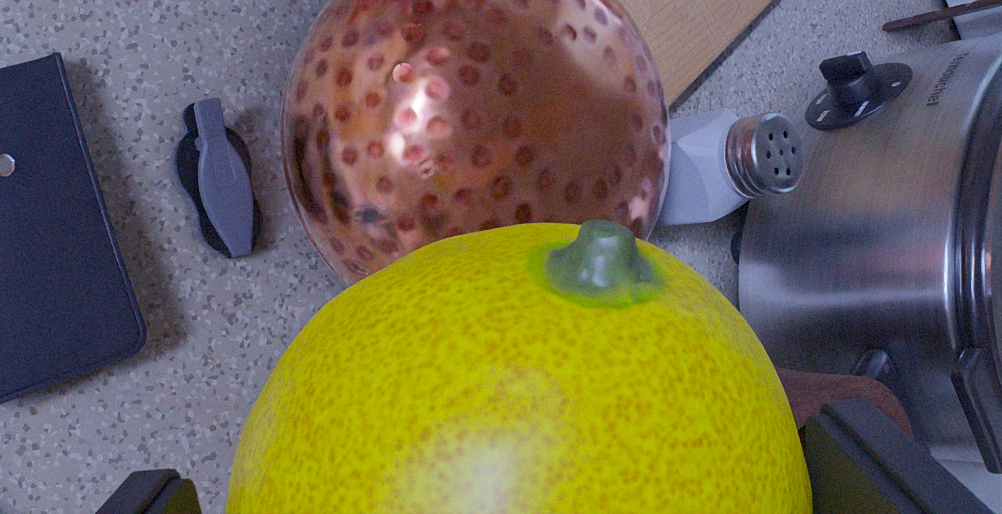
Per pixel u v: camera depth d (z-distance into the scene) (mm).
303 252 401
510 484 85
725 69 565
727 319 103
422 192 343
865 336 468
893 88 518
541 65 356
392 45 343
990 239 421
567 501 85
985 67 475
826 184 502
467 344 91
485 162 345
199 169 360
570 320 92
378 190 345
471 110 342
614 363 90
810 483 110
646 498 87
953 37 743
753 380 98
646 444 88
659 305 96
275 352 391
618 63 381
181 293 369
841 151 508
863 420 102
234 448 378
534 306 93
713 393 93
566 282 97
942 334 432
